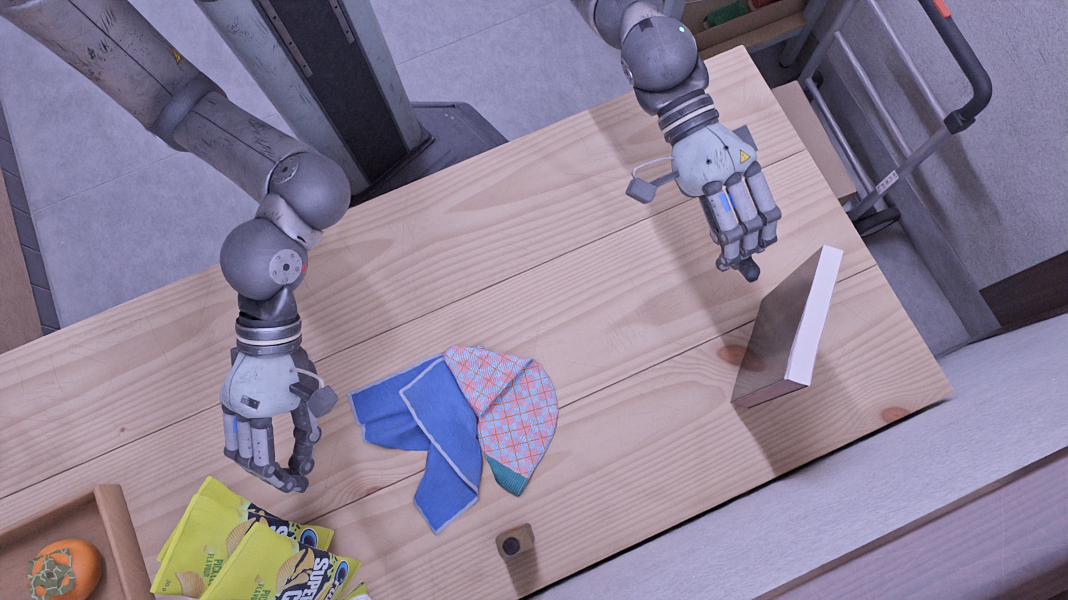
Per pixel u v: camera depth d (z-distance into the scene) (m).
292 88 1.123
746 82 0.957
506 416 0.844
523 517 0.817
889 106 1.613
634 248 0.899
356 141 1.366
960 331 1.678
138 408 0.866
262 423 0.636
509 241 0.908
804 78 1.641
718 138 0.669
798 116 1.554
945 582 0.374
